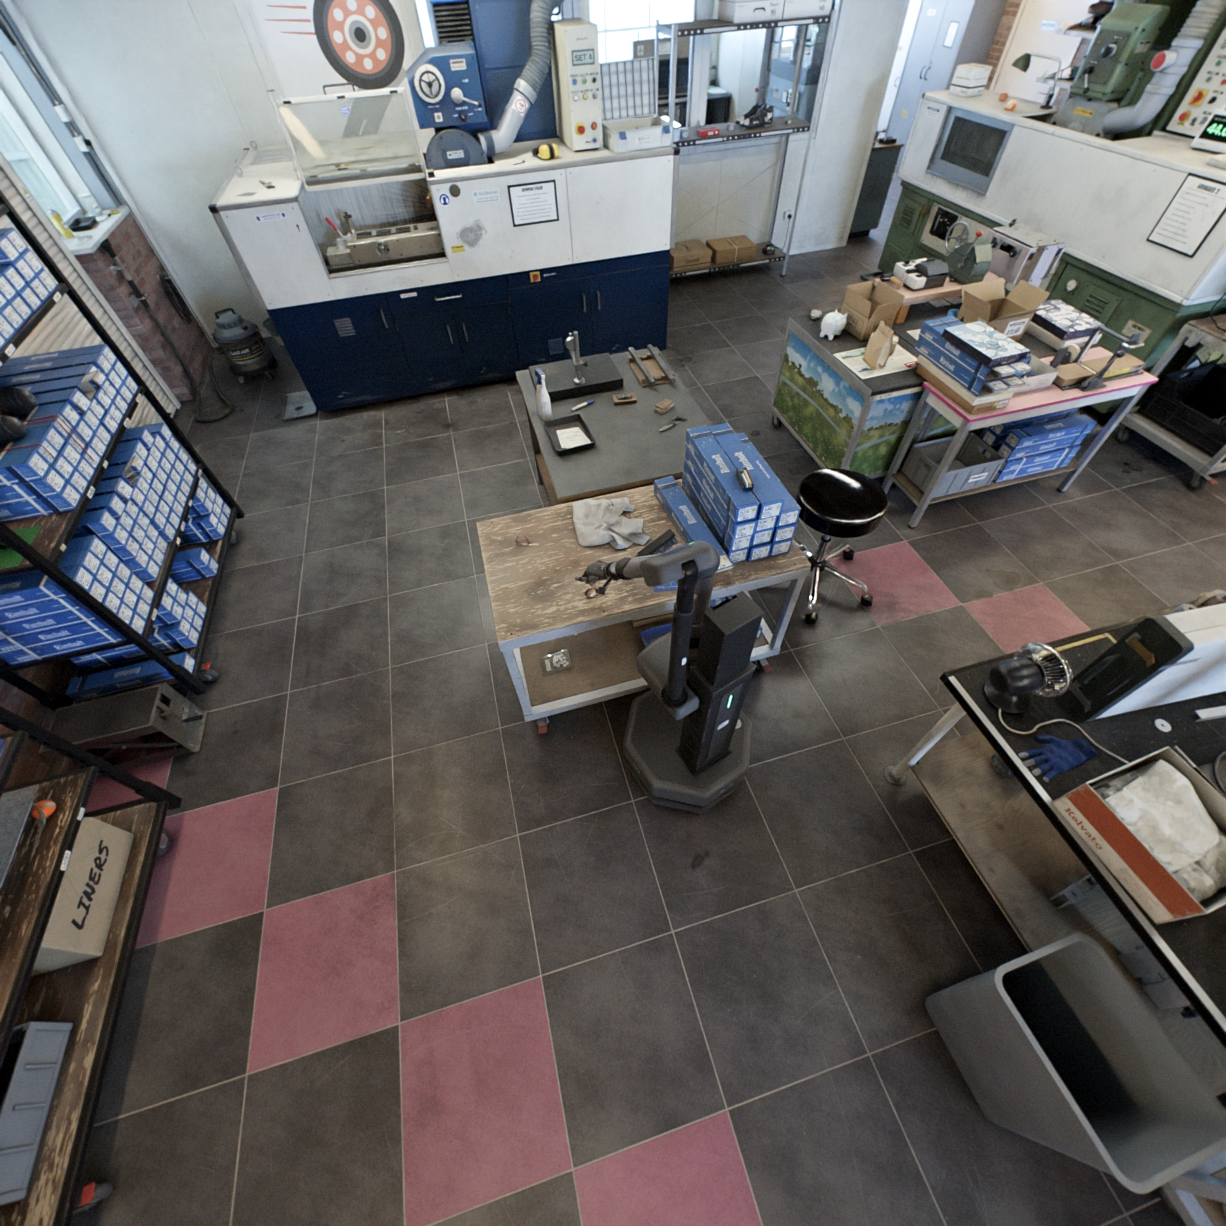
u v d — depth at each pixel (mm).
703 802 2160
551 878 2183
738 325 5086
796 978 1946
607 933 2056
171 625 2657
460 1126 1738
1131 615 2868
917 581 3070
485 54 3555
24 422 2188
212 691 2797
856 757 2445
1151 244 3291
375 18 3998
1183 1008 1663
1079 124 3734
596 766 2467
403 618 3048
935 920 2040
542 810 2353
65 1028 1767
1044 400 2798
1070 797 1485
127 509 2494
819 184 5636
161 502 2744
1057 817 1528
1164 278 3269
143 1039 1910
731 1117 1727
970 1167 1638
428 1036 1884
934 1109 1720
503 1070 1820
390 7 3978
